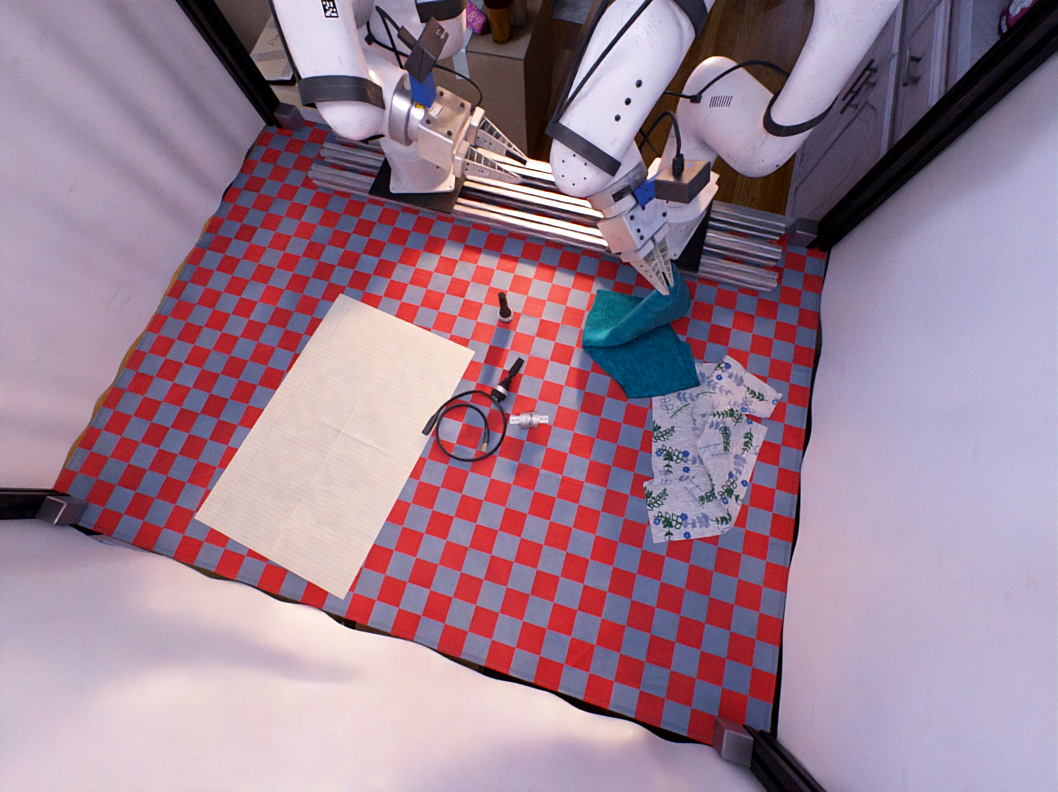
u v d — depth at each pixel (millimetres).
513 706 529
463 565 640
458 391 717
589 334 707
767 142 454
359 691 451
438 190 785
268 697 411
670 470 665
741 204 1894
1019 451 362
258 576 641
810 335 733
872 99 1288
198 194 788
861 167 1232
